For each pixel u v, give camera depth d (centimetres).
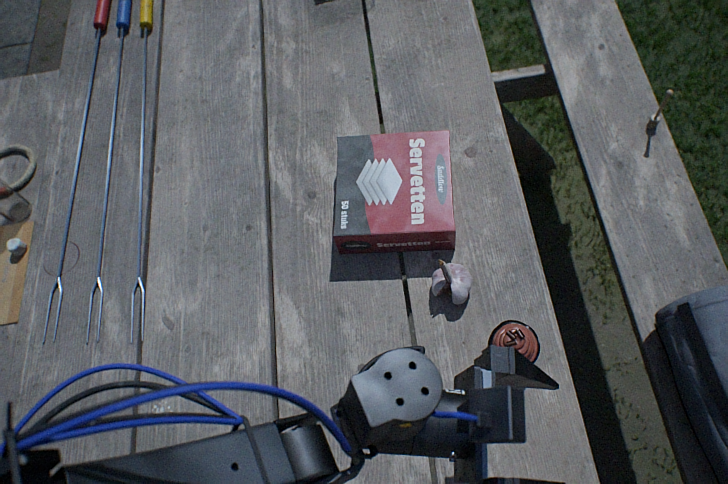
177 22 110.3
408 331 79.4
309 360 79.1
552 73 134.1
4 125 144.6
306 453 49.2
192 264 87.4
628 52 132.7
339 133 95.0
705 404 88.8
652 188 117.4
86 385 81.1
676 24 191.7
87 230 92.2
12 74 215.5
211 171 94.4
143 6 109.8
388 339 79.1
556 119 178.6
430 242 81.2
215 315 83.4
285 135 96.0
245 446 46.2
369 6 106.5
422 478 71.1
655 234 113.1
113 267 88.8
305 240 87.1
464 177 88.6
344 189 83.0
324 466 49.2
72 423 34.8
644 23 190.8
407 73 98.7
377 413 44.7
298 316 82.0
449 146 84.2
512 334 71.2
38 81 149.8
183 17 110.7
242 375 79.2
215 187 93.0
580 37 136.2
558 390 73.7
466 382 56.0
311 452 49.4
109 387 46.7
